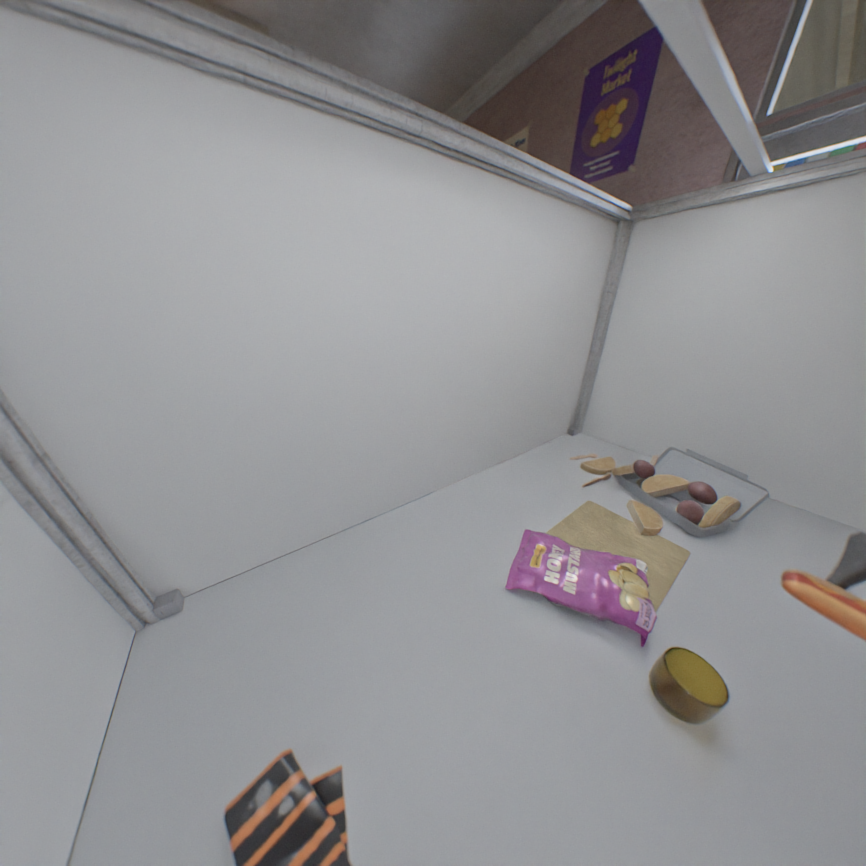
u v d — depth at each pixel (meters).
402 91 2.065
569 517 0.800
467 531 0.764
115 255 0.359
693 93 1.204
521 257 0.778
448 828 0.308
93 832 0.301
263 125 0.393
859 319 0.645
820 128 0.972
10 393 0.349
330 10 1.469
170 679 0.444
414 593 0.594
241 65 0.338
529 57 1.703
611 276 1.052
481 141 0.552
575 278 0.954
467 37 1.642
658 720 0.390
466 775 0.347
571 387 1.218
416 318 0.661
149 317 0.401
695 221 0.839
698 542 0.702
